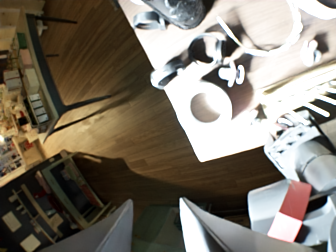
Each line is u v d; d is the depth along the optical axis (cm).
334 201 5.4
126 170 206.1
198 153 36.2
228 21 21.8
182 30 26.2
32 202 196.4
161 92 133.5
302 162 12.7
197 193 163.6
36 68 87.6
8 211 151.9
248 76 24.5
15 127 275.7
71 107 115.3
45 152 399.7
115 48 135.2
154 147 163.8
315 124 15.1
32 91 91.6
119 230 5.1
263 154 112.4
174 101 33.6
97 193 299.5
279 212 8.9
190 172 155.6
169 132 147.1
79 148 251.1
